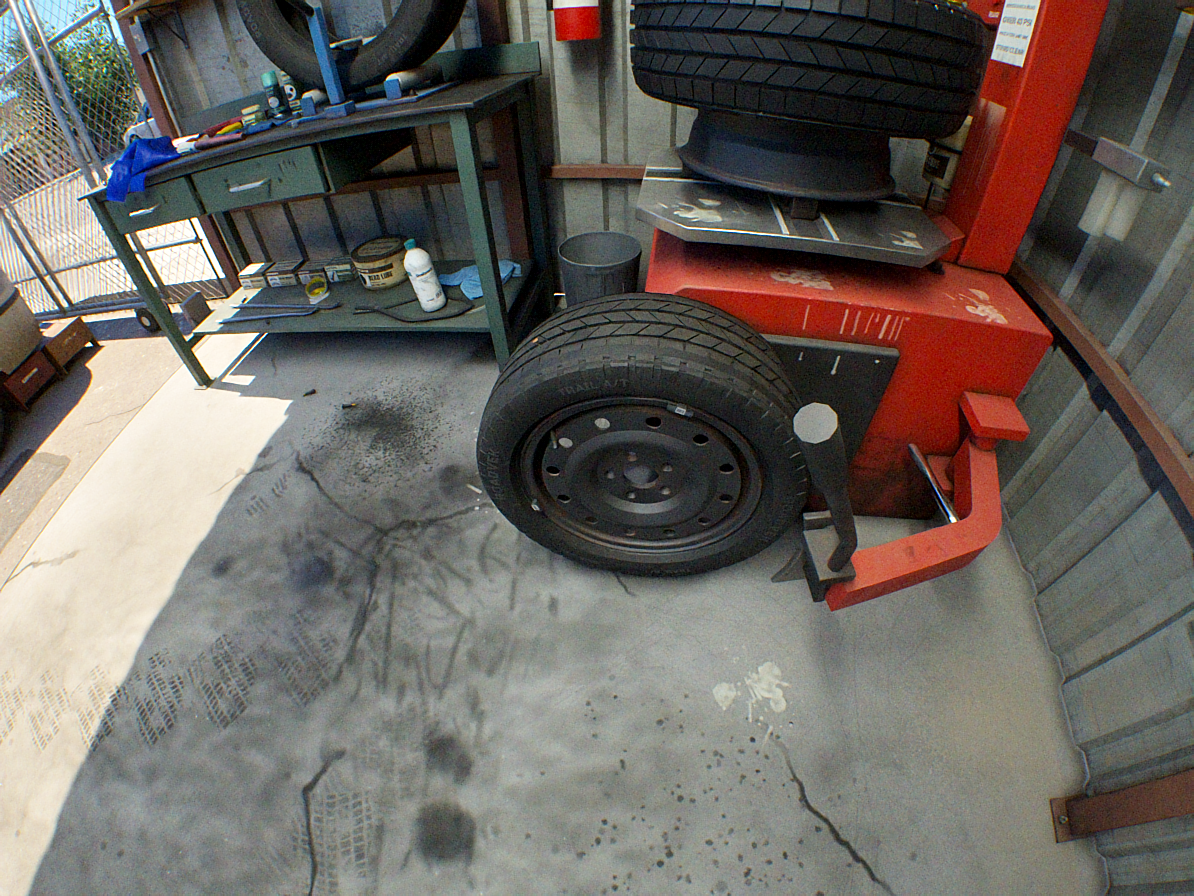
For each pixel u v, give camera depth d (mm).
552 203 1658
